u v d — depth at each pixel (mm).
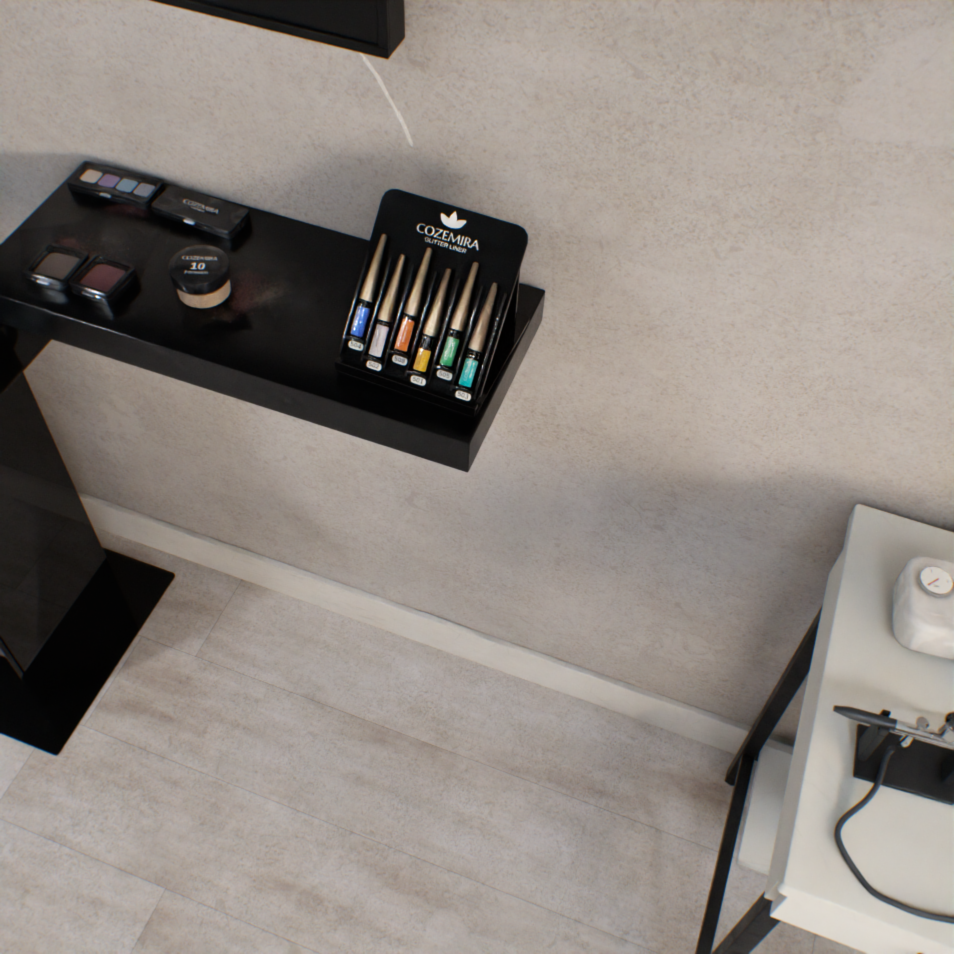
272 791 1813
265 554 1979
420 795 1819
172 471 1867
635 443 1372
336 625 2014
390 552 1808
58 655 1878
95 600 1943
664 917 1712
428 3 1005
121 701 1903
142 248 1241
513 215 1161
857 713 1029
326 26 1016
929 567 1156
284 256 1242
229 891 1711
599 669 1854
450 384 1092
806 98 943
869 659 1156
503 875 1743
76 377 1744
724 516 1419
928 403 1152
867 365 1143
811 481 1309
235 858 1743
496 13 988
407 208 1085
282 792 1813
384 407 1106
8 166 1403
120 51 1185
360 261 1242
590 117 1035
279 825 1779
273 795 1809
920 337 1091
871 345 1121
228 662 1958
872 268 1050
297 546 1910
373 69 1082
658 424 1330
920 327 1082
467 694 1937
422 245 1085
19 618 1725
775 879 1098
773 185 1020
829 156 977
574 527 1561
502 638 1895
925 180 961
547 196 1126
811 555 1416
